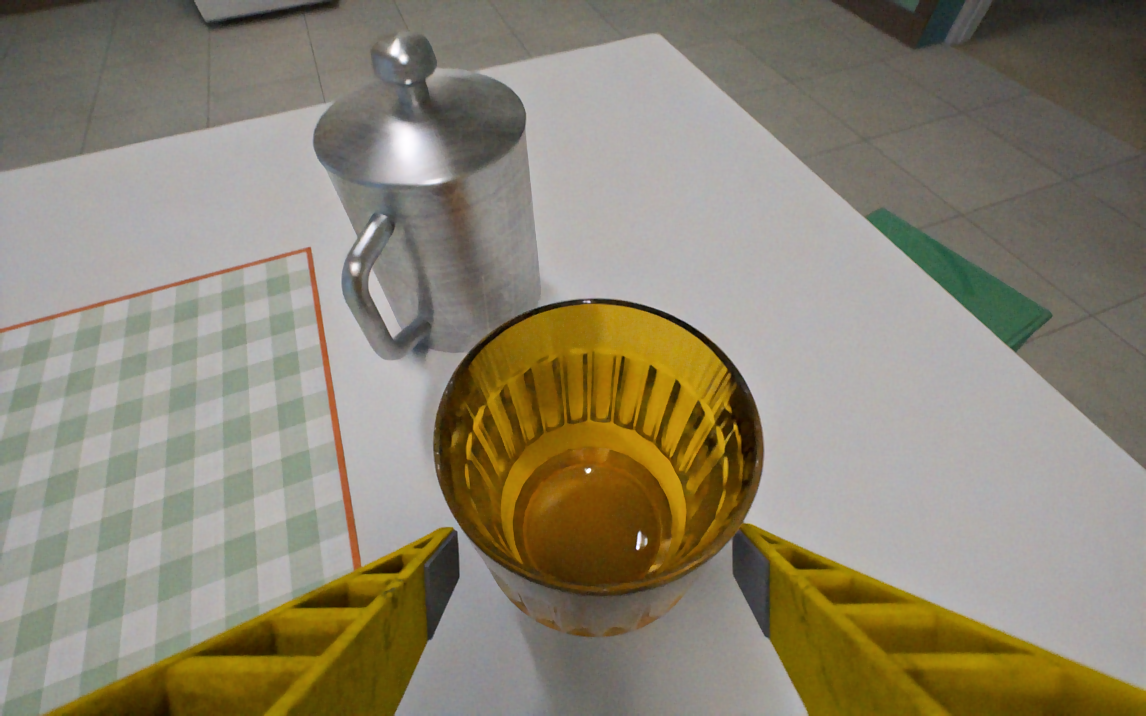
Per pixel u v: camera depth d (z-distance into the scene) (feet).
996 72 6.099
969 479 0.730
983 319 2.180
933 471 0.738
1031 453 0.750
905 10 6.394
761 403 0.809
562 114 1.295
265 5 7.199
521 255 0.787
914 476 0.735
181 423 0.810
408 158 0.608
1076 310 4.030
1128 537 0.680
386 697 0.300
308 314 0.933
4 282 1.002
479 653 0.622
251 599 0.660
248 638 0.278
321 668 0.237
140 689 0.232
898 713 0.211
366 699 0.274
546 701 0.592
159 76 6.535
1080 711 0.219
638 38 1.519
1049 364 3.751
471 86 0.682
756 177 1.132
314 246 1.040
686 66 1.418
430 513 0.721
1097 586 0.647
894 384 0.823
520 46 6.762
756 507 0.715
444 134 0.621
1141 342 3.842
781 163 1.159
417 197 0.616
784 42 6.649
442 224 0.655
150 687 0.236
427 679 0.608
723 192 1.106
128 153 1.244
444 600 0.410
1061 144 5.262
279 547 0.697
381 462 0.767
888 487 0.727
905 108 5.708
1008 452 0.752
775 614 0.353
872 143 5.350
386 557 0.382
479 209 0.661
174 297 0.965
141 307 0.953
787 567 0.343
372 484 0.748
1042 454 0.749
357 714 0.264
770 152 1.183
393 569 0.382
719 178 1.133
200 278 0.992
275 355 0.882
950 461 0.746
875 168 5.111
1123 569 0.658
